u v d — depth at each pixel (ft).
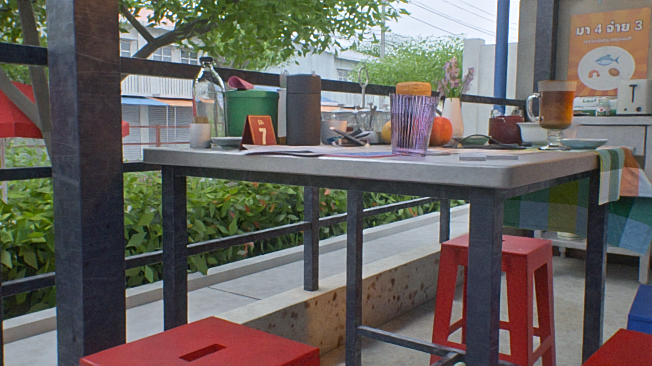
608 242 4.848
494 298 2.885
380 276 7.847
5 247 8.027
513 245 5.869
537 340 7.471
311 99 4.352
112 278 4.128
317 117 4.404
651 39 11.075
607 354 3.108
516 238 6.234
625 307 8.891
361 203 6.114
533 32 12.290
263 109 4.399
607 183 4.145
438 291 5.974
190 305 8.790
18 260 8.267
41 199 9.698
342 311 7.181
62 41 3.890
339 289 7.102
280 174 3.607
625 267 11.397
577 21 11.779
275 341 3.226
